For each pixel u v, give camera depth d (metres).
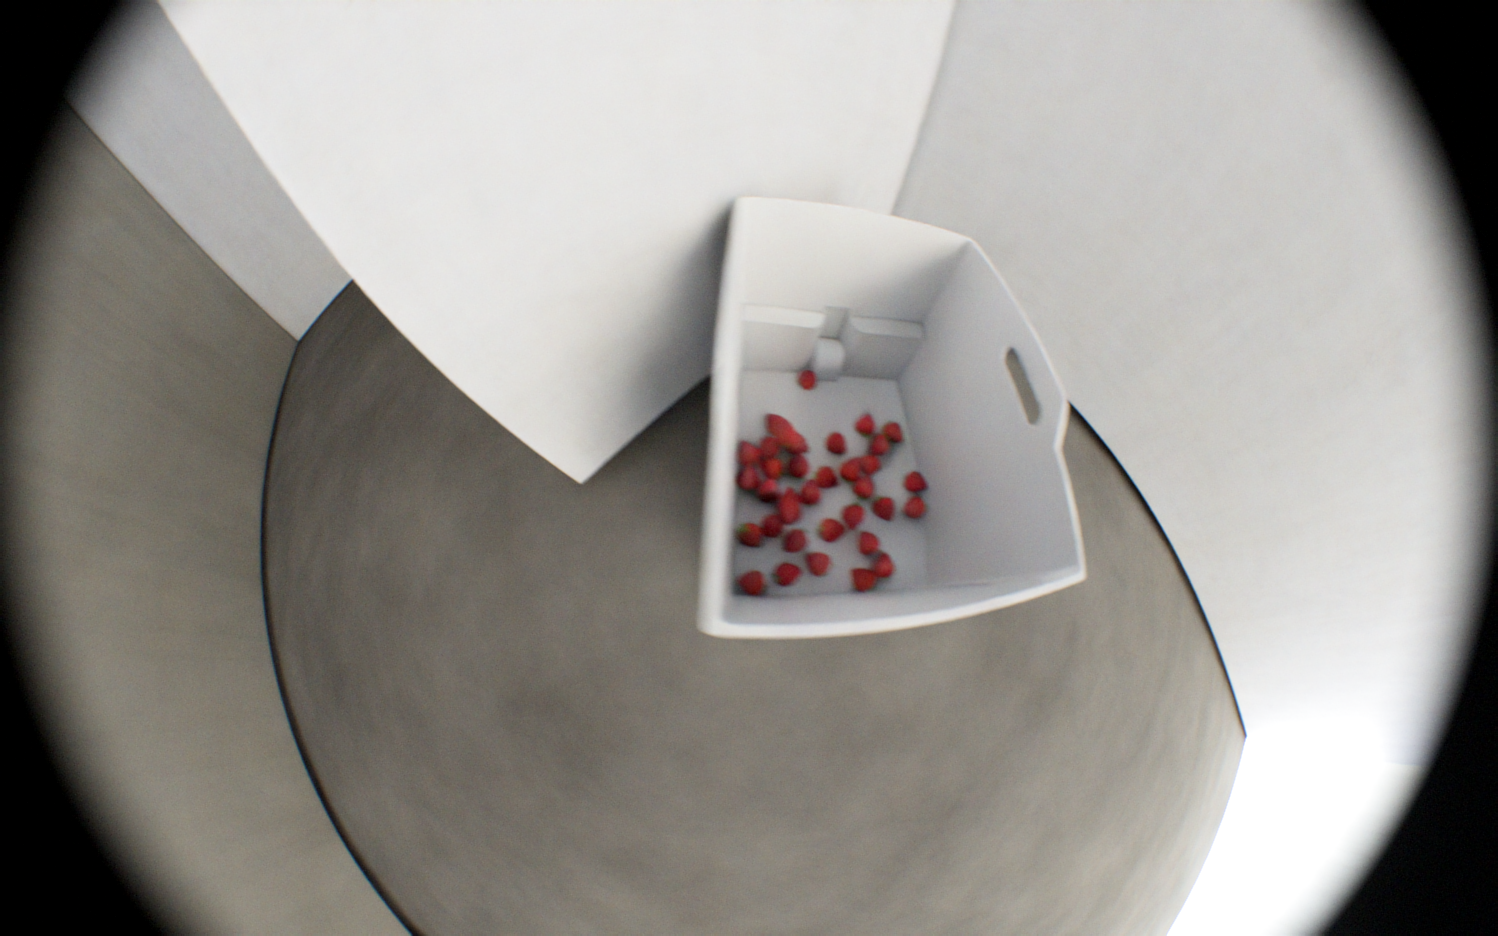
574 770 0.290
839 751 0.323
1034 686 0.328
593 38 0.088
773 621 0.174
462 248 0.146
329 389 0.609
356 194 0.060
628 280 0.292
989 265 0.281
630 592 0.429
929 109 0.370
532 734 0.309
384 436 0.526
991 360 0.302
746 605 0.267
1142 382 0.358
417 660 0.325
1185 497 0.311
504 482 0.494
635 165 0.200
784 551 0.431
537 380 0.285
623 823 0.250
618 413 0.433
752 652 0.397
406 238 0.106
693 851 0.231
